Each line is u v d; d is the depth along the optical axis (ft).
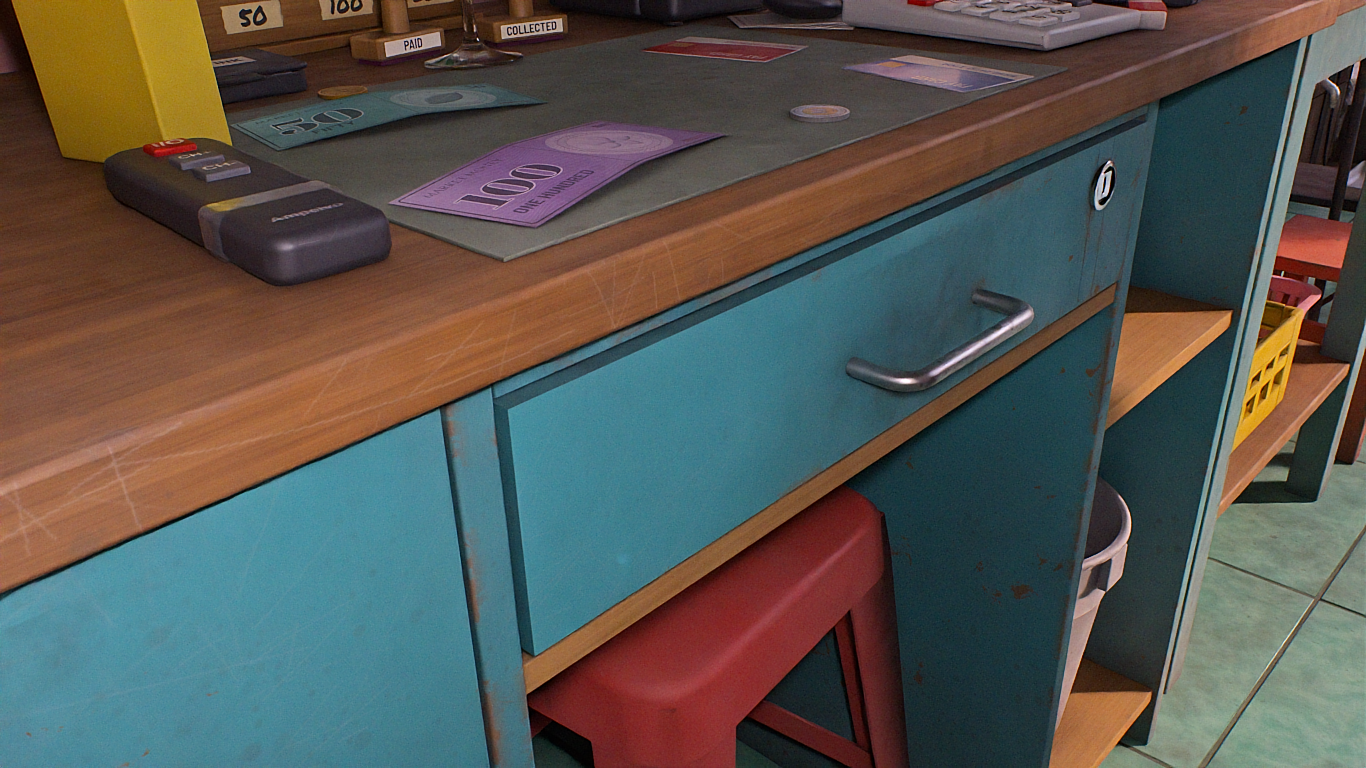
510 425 1.179
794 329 1.516
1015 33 2.127
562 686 2.169
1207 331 3.022
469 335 1.042
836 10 2.482
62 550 0.820
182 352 0.967
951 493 2.896
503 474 1.221
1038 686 2.920
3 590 0.798
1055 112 1.799
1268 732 3.924
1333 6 2.744
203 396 0.889
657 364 1.326
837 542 2.458
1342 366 4.875
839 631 2.917
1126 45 2.162
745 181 1.393
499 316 1.062
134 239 1.248
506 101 1.792
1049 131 1.803
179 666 0.972
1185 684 4.153
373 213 1.135
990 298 1.855
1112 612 3.784
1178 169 3.121
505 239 1.199
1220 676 4.187
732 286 1.398
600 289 1.152
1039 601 2.821
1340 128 10.664
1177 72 2.129
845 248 1.589
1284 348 4.396
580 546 1.321
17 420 0.859
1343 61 3.460
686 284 1.251
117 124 1.488
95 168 1.529
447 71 2.071
